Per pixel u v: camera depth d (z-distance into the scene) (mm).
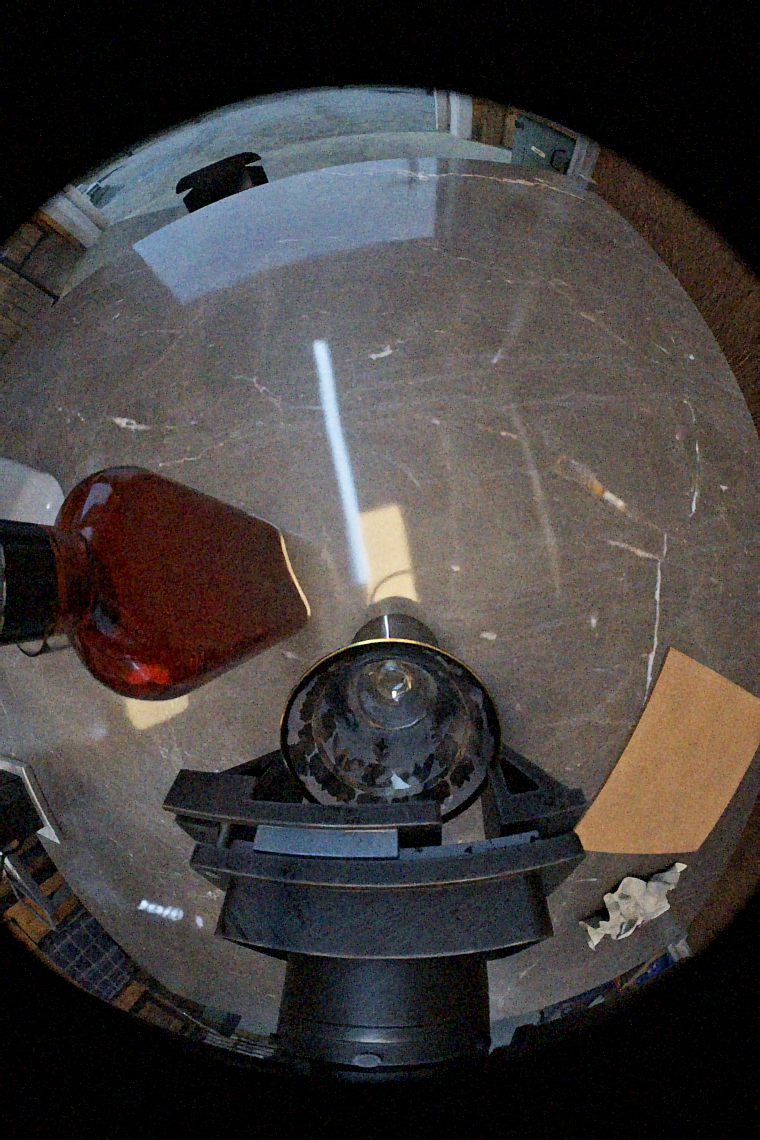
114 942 816
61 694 288
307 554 255
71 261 1242
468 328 239
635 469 227
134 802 281
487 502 242
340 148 1069
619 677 232
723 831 209
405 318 244
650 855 225
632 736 227
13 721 306
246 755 264
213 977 291
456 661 110
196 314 264
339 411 251
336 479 252
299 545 256
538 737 240
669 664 223
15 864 419
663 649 227
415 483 247
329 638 255
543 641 239
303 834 77
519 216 226
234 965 282
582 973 228
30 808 281
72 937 585
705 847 213
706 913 169
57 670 288
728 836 206
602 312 223
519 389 236
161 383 267
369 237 244
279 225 254
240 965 281
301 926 53
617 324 222
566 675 238
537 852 59
